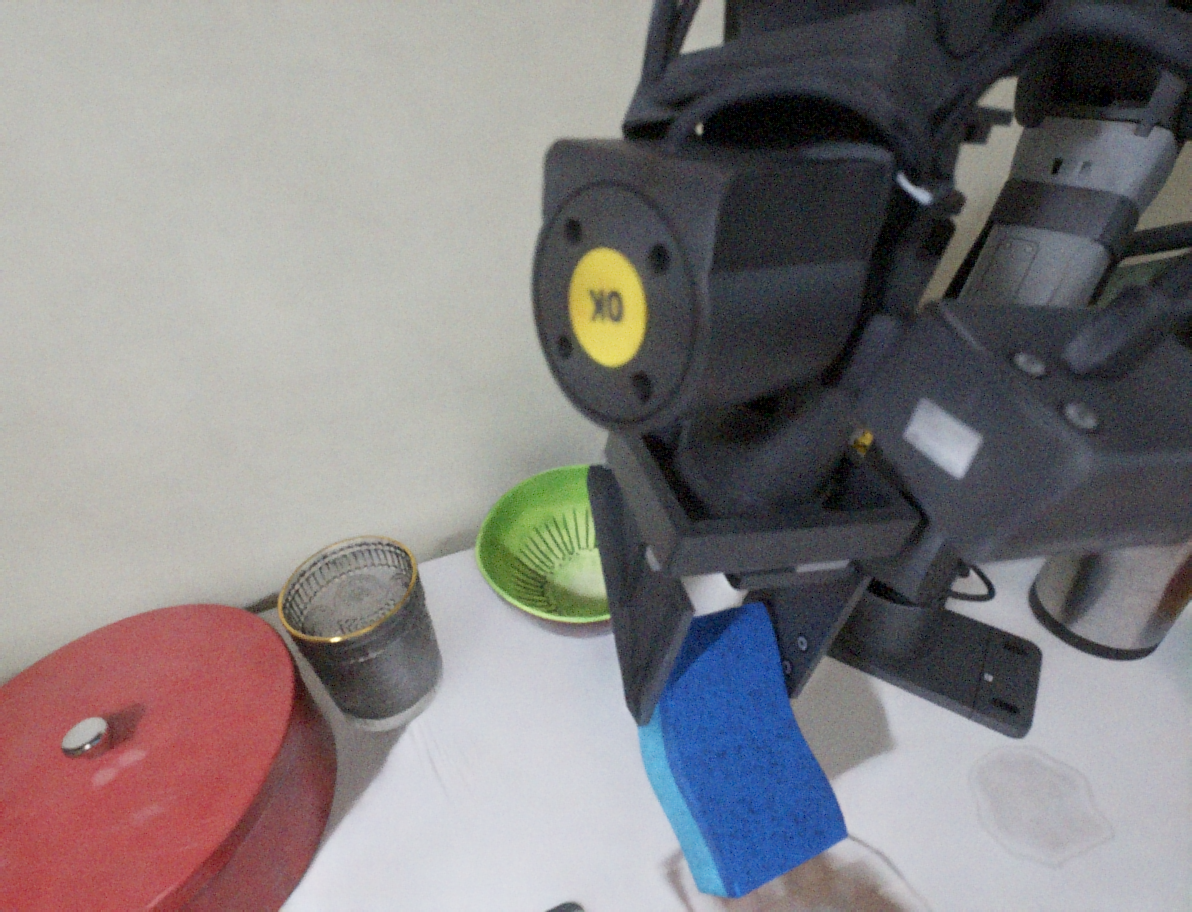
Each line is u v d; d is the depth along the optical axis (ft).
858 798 1.219
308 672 1.542
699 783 0.798
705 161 0.407
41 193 1.120
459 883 1.153
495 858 1.182
